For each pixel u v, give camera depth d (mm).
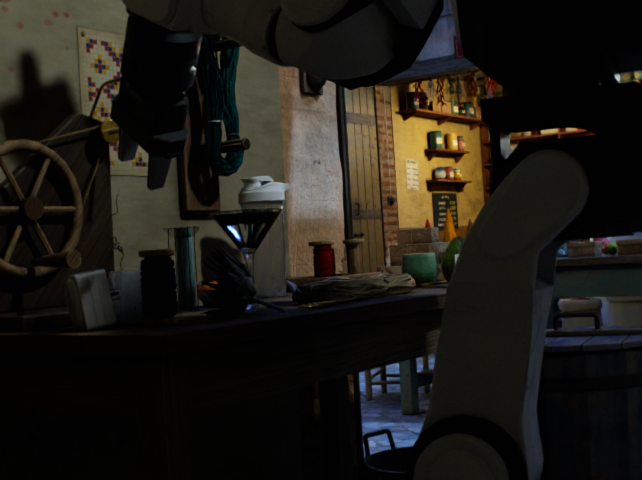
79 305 1243
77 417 1709
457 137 9806
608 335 2289
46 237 1506
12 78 1637
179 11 1009
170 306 1267
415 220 9186
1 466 1576
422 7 896
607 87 1061
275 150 2208
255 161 2148
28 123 1659
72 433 1698
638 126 1048
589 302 7226
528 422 1149
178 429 1156
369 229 8502
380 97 8830
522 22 1056
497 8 1063
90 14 1784
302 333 1376
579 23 1034
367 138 8556
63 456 1679
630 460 2146
